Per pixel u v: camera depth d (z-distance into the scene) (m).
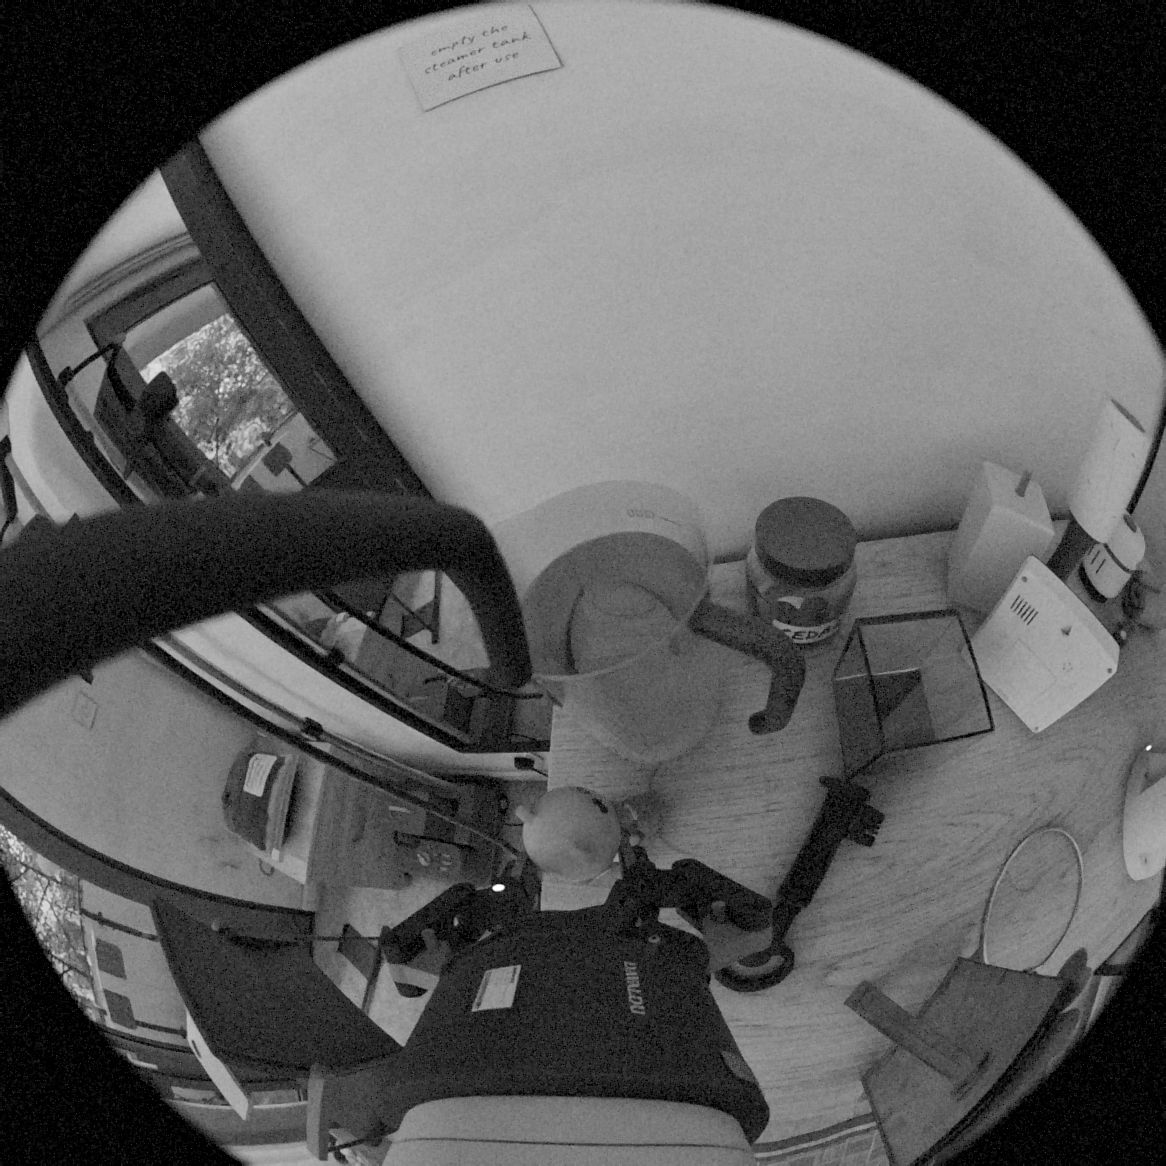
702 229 0.131
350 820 0.947
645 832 0.222
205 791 0.831
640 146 0.088
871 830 0.176
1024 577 0.132
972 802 0.162
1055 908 0.075
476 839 0.993
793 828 0.209
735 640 0.142
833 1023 0.123
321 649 0.509
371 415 0.230
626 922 0.096
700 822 0.233
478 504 0.312
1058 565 0.152
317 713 0.836
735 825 0.224
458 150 0.083
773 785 0.229
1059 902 0.076
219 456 0.218
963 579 0.216
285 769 0.854
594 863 0.163
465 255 0.145
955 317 0.123
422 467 0.277
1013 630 0.153
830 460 0.254
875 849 0.179
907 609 0.253
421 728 0.759
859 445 0.237
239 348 0.146
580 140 0.085
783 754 0.238
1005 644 0.164
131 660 0.632
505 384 0.223
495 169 0.099
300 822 0.829
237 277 0.096
